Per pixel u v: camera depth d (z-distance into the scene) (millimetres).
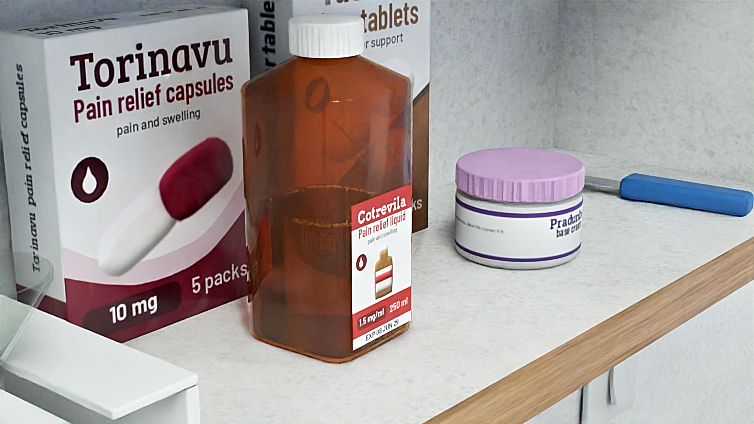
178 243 607
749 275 733
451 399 533
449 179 858
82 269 565
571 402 1081
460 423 522
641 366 1174
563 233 686
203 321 618
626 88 901
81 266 564
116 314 585
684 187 794
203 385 547
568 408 1079
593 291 656
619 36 895
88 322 573
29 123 547
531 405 565
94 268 570
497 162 705
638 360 1167
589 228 759
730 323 1321
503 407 546
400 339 596
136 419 461
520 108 909
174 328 610
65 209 551
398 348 585
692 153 878
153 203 590
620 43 896
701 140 871
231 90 614
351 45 550
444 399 533
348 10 670
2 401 419
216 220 623
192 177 606
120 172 571
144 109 575
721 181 859
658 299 645
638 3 879
